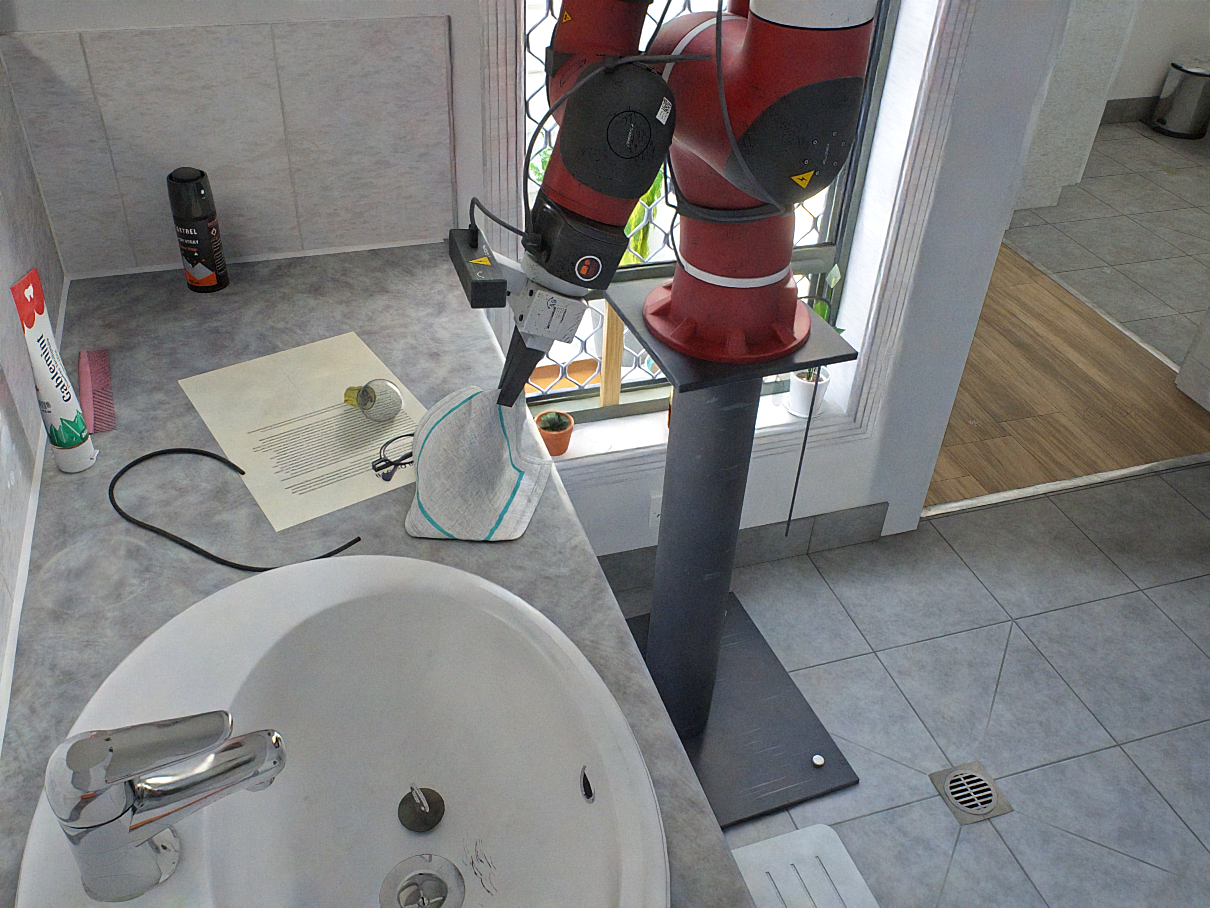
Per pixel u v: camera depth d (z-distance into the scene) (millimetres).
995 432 2512
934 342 1913
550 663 865
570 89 849
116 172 1297
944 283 1837
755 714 1798
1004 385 2678
